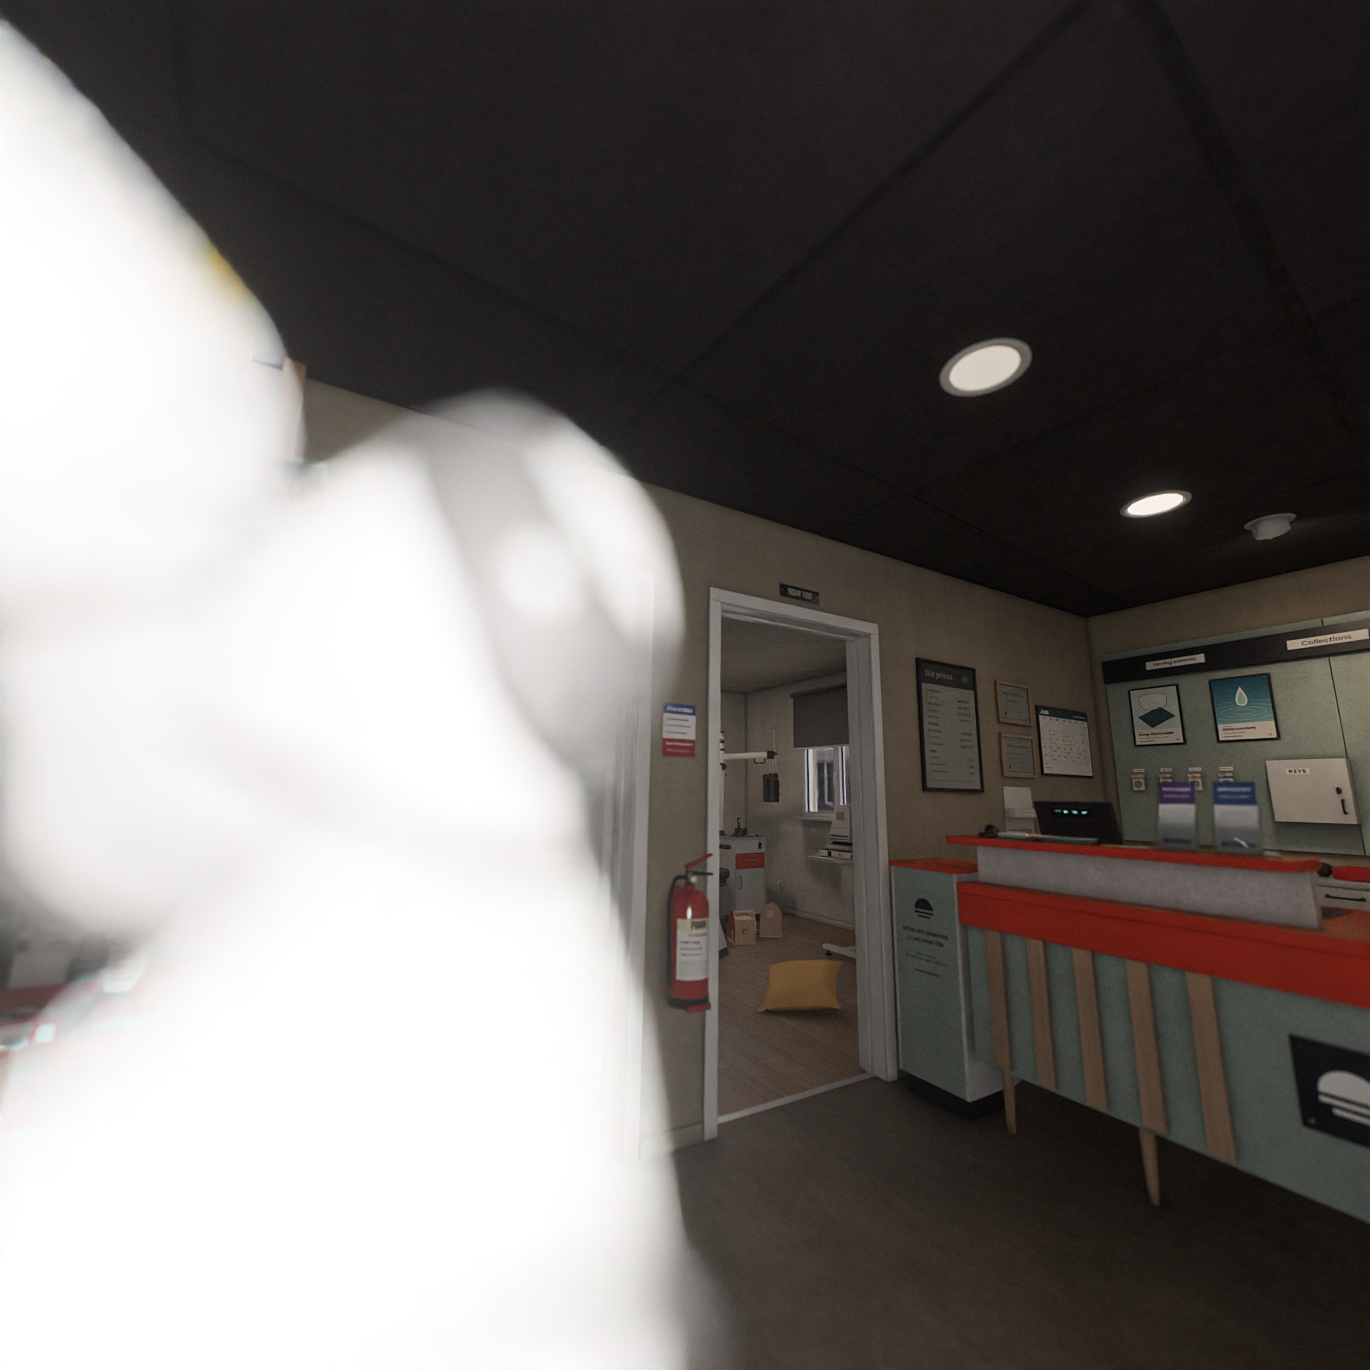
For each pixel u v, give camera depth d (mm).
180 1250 62
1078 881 2178
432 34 1038
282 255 1475
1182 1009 1819
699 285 1538
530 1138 91
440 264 1488
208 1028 90
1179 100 1114
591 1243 89
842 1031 3241
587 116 1159
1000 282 1512
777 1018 3413
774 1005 3495
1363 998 1501
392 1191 73
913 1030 2588
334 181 1293
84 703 144
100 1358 54
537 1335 68
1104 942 1995
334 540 152
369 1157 75
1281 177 1247
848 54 1055
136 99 1145
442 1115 84
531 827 160
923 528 2892
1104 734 4048
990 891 2345
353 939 108
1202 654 3596
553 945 132
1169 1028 1841
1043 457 2277
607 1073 120
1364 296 1531
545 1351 72
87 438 111
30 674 139
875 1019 2762
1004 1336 1412
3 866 152
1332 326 1631
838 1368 1325
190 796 149
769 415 2057
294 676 147
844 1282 1561
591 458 2338
